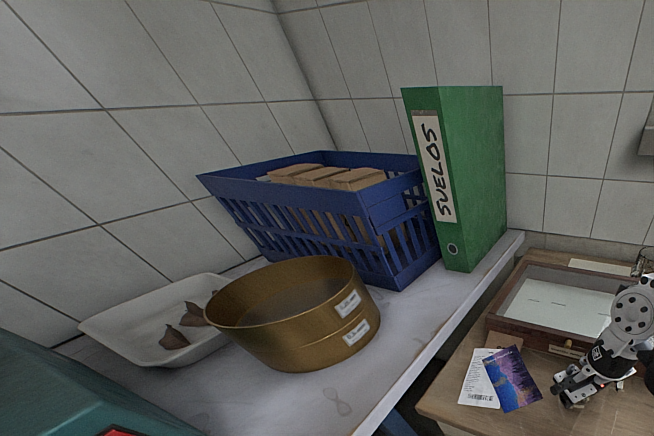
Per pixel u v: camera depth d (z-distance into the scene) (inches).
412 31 20.95
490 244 26.26
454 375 17.40
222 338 16.73
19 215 15.43
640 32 16.86
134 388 14.84
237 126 22.93
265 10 22.69
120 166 18.11
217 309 14.08
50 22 14.86
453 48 20.79
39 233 16.11
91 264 18.04
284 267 17.14
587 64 18.75
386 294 21.16
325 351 14.74
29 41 14.49
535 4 17.61
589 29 17.54
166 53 18.65
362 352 16.49
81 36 15.76
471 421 14.96
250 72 22.82
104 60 16.61
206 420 13.26
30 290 16.31
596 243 28.34
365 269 20.76
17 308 16.08
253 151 24.34
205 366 15.93
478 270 23.62
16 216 15.36
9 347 10.27
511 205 28.51
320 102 27.95
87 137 16.74
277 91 24.82
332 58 24.47
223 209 23.46
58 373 9.02
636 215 24.71
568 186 25.04
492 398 15.94
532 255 29.60
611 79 18.86
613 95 19.41
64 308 17.53
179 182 20.72
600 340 10.64
